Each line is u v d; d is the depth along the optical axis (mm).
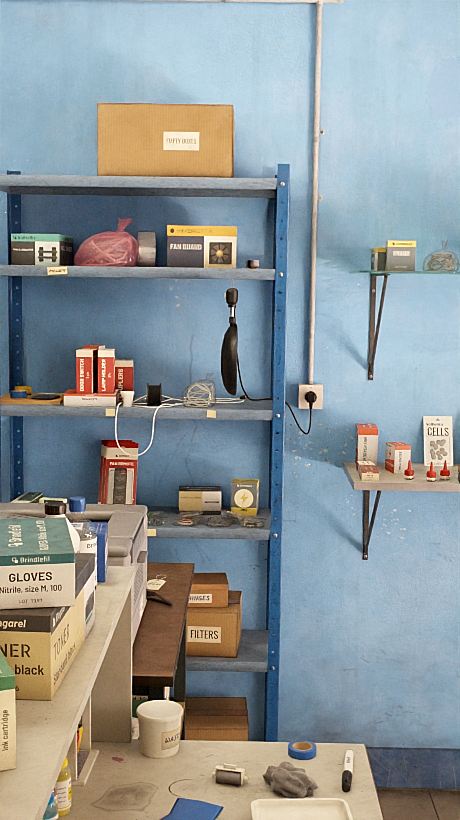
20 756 1139
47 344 3283
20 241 2989
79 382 2995
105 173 2923
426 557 3351
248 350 3278
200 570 3365
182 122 2904
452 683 3401
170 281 3255
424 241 3230
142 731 1873
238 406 3053
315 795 1741
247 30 3160
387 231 3228
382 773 3441
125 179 2906
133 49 3171
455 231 3225
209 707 3284
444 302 3252
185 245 2991
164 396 3122
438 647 3386
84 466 3329
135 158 2916
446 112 3182
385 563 3355
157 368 3288
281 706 3417
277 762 1859
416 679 3400
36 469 3332
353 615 3377
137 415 2986
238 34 3162
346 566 3358
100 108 2901
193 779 1791
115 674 1914
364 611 3375
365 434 3167
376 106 3182
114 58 3175
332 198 3218
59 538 1373
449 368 3276
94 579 1576
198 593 3125
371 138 3194
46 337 3281
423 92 3176
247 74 3176
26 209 3233
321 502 3333
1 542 1348
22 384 3277
